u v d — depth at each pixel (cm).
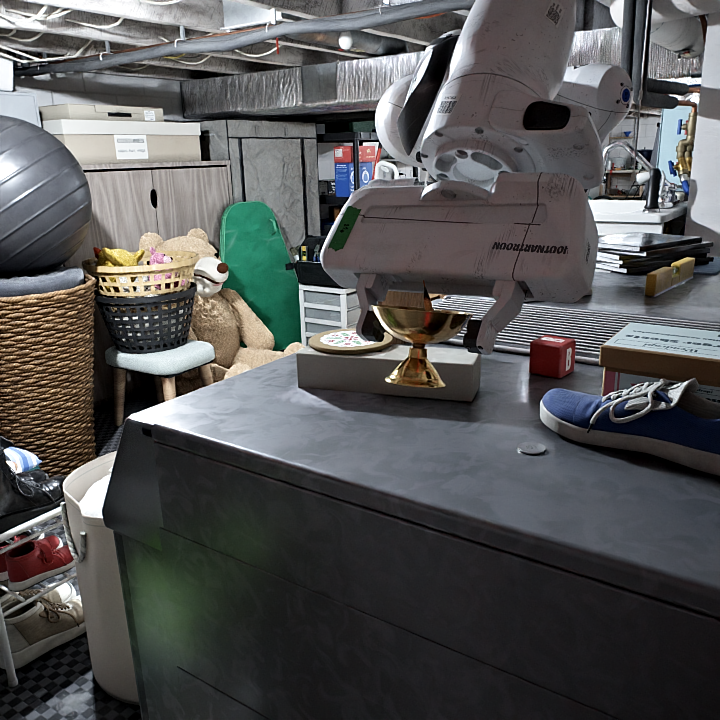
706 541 45.2
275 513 61.1
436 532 51.3
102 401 362.0
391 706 58.8
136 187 356.9
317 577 60.1
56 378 259.4
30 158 241.1
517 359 86.0
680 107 266.8
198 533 68.7
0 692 163.9
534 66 49.0
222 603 69.2
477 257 44.9
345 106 376.7
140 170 357.4
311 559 60.0
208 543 68.2
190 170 384.6
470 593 50.8
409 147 60.4
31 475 179.5
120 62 273.5
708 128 184.7
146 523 73.7
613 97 109.5
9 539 161.6
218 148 413.7
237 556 66.0
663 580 42.0
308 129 465.4
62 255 262.1
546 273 42.1
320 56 386.8
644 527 47.1
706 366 63.8
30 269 256.8
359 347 75.9
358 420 67.7
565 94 113.3
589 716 47.5
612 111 110.6
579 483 53.6
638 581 42.9
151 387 387.6
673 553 44.0
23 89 348.5
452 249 46.2
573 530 47.0
